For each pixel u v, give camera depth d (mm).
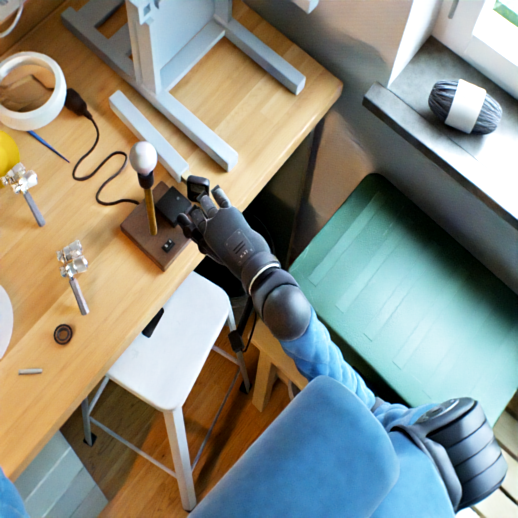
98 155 1401
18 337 1239
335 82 1518
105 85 1471
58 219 1337
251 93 1490
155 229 1299
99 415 2073
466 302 1517
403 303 1505
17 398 1195
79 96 1422
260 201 2068
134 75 1449
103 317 1265
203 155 1419
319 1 1477
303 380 1640
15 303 1264
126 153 1402
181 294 1543
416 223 1587
